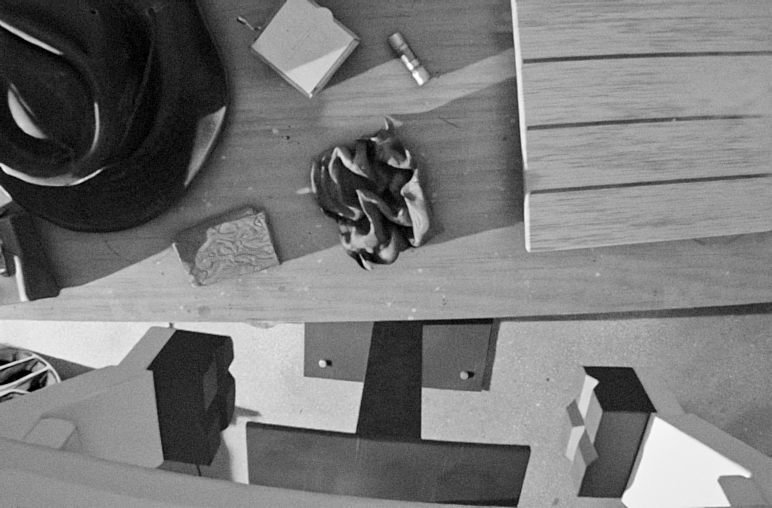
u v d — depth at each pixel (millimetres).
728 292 625
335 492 730
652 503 88
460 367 1498
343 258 643
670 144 541
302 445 708
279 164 614
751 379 1474
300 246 642
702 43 507
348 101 589
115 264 665
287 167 615
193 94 591
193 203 634
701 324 1430
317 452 710
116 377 88
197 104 593
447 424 1572
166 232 648
